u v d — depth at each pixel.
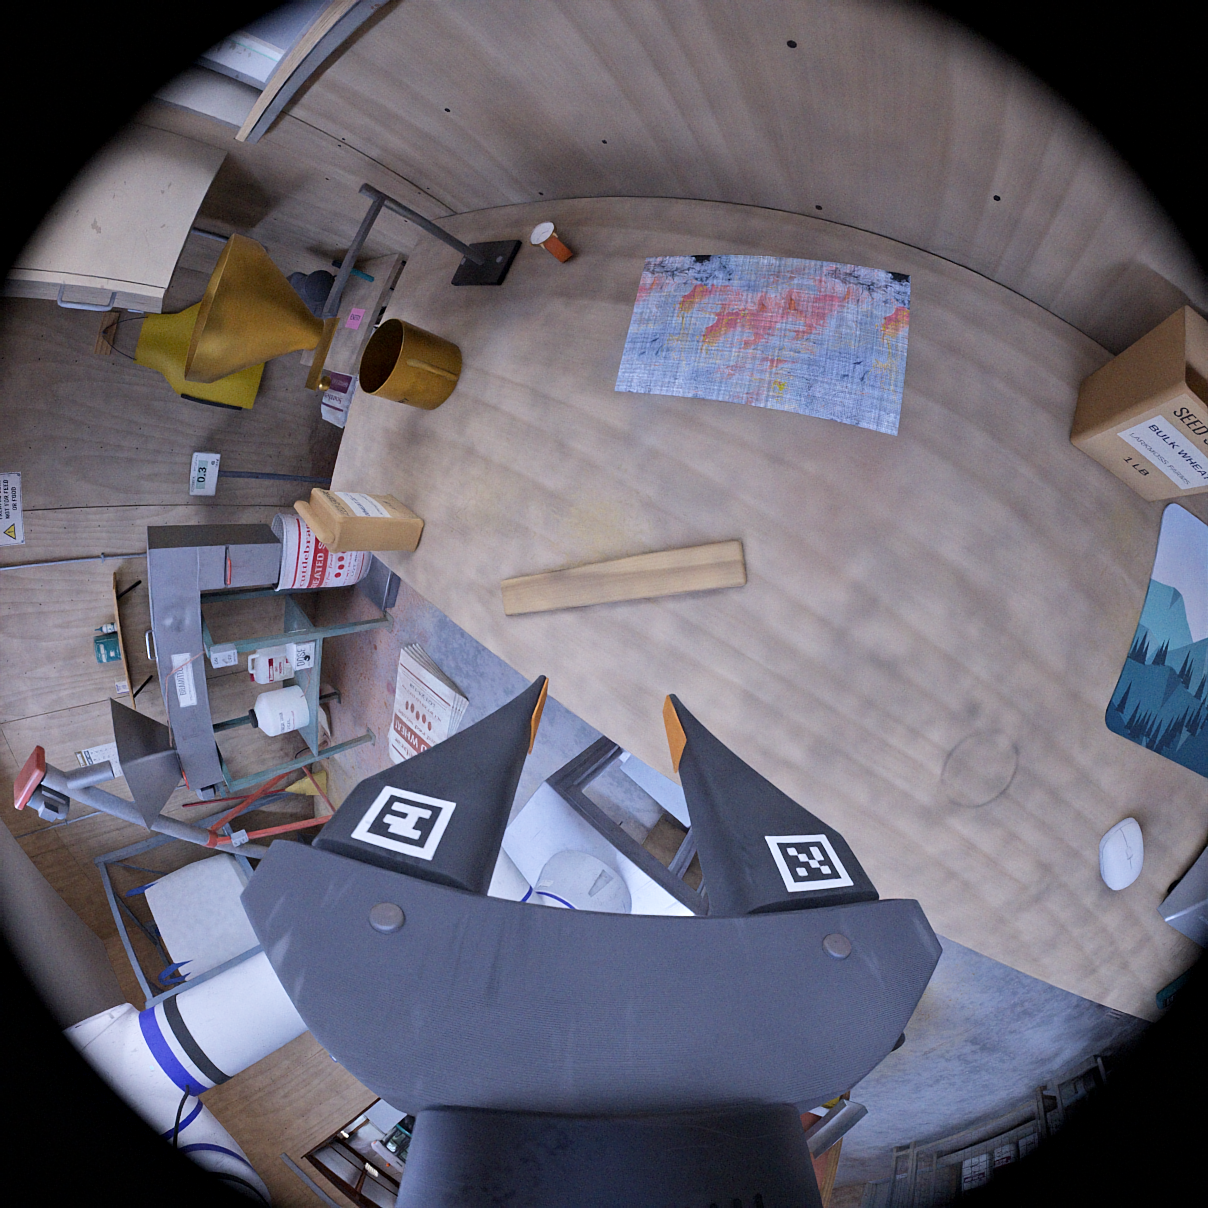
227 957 1.494
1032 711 0.259
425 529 0.590
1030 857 0.252
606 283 0.409
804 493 0.350
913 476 0.300
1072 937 0.203
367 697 2.364
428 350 0.464
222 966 1.306
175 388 1.133
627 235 0.387
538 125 0.264
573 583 0.462
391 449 0.618
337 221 0.565
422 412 0.574
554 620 0.495
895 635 0.325
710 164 0.272
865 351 0.298
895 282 0.267
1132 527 0.186
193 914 1.527
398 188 0.431
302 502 0.488
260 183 0.357
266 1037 0.202
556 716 1.646
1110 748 0.208
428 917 0.051
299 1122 1.007
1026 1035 0.653
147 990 0.802
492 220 0.477
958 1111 0.723
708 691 0.416
